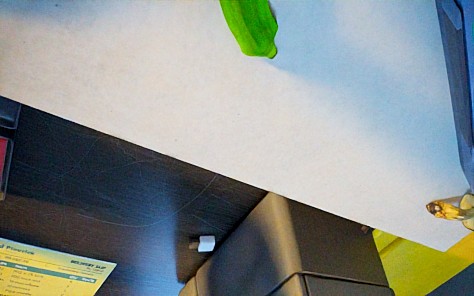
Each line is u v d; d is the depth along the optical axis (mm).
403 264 803
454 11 184
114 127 205
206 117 221
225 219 454
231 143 243
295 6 186
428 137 304
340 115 254
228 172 263
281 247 396
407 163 323
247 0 161
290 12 188
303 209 436
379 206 364
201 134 230
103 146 318
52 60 165
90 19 158
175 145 230
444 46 229
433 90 263
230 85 210
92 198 359
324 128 259
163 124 215
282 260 391
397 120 276
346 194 330
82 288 469
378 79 240
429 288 1006
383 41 218
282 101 230
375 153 298
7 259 381
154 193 382
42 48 159
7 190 315
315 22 196
